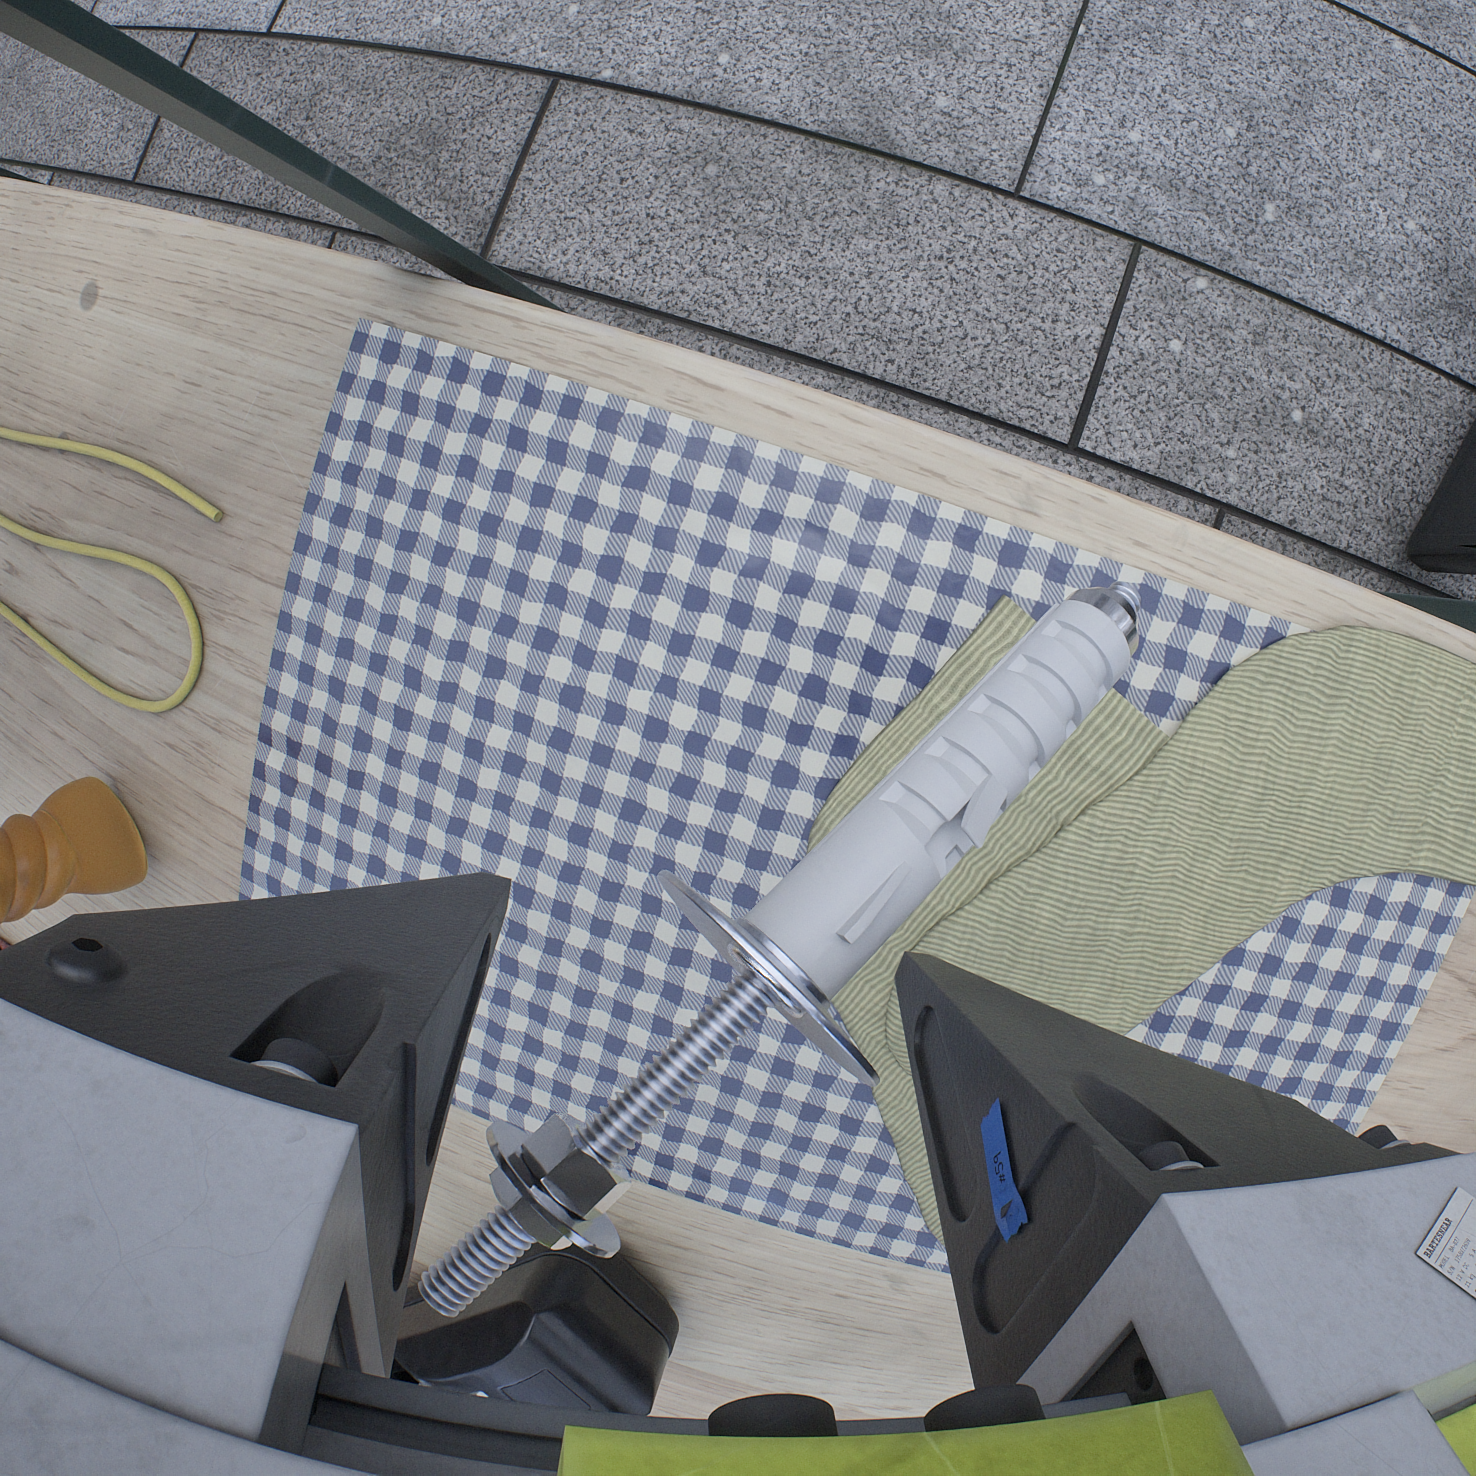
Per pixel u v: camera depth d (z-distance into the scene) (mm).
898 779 111
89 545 234
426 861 244
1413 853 240
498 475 236
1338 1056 250
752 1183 252
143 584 238
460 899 87
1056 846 237
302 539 236
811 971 96
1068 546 238
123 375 233
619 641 239
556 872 244
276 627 239
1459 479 1016
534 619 239
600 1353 209
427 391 234
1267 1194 57
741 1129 250
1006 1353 64
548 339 234
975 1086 86
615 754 241
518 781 242
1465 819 241
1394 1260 51
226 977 50
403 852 243
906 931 242
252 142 141
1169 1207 54
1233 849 241
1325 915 246
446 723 241
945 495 238
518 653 239
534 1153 81
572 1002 247
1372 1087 251
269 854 244
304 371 234
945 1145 90
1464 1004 250
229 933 57
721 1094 249
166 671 240
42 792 243
